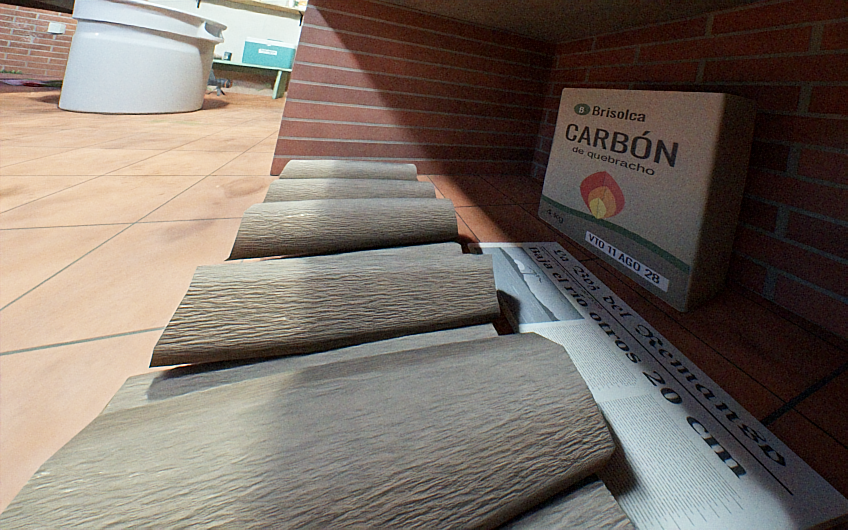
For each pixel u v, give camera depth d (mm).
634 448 184
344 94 655
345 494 105
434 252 314
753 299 370
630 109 429
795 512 163
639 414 206
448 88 753
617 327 287
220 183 535
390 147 703
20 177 464
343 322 191
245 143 845
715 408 217
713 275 351
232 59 2507
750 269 393
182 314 169
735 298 368
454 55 754
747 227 404
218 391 138
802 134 373
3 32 1994
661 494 163
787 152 382
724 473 177
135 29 1025
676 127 367
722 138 334
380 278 220
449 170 769
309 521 98
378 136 690
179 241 348
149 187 483
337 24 640
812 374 264
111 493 95
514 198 647
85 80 979
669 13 537
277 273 202
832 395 245
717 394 228
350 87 659
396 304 211
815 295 338
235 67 2360
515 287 330
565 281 353
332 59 640
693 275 327
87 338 218
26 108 958
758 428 206
